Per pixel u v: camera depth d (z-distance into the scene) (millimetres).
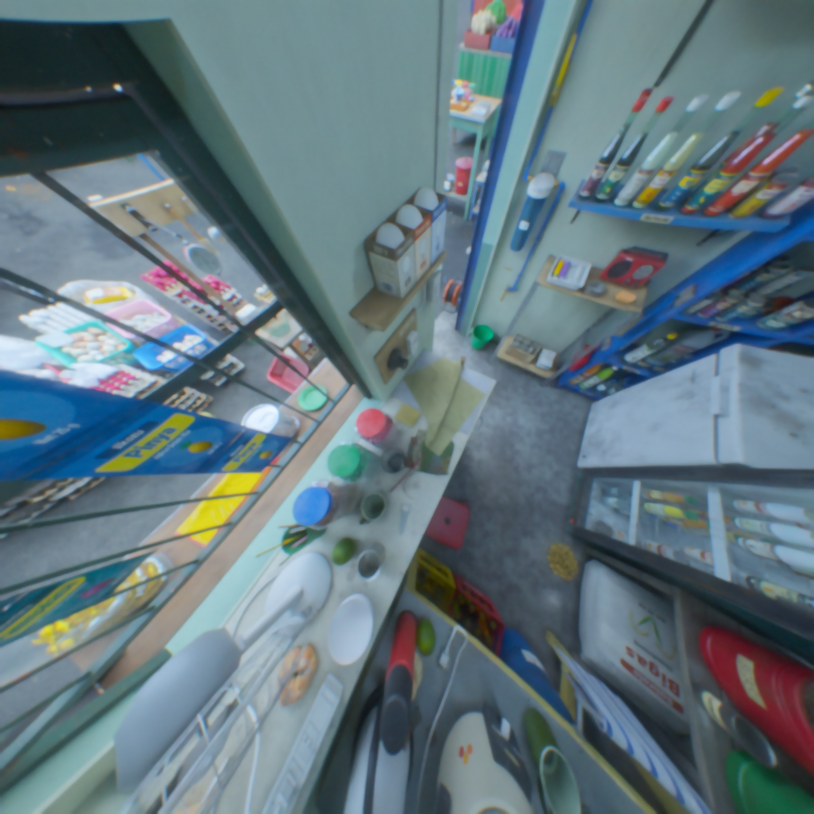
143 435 196
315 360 2022
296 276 349
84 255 2540
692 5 755
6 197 2829
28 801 426
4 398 144
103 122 194
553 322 1654
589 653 1127
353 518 675
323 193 276
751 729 787
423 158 411
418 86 343
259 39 198
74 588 223
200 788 500
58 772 446
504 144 1028
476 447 1682
